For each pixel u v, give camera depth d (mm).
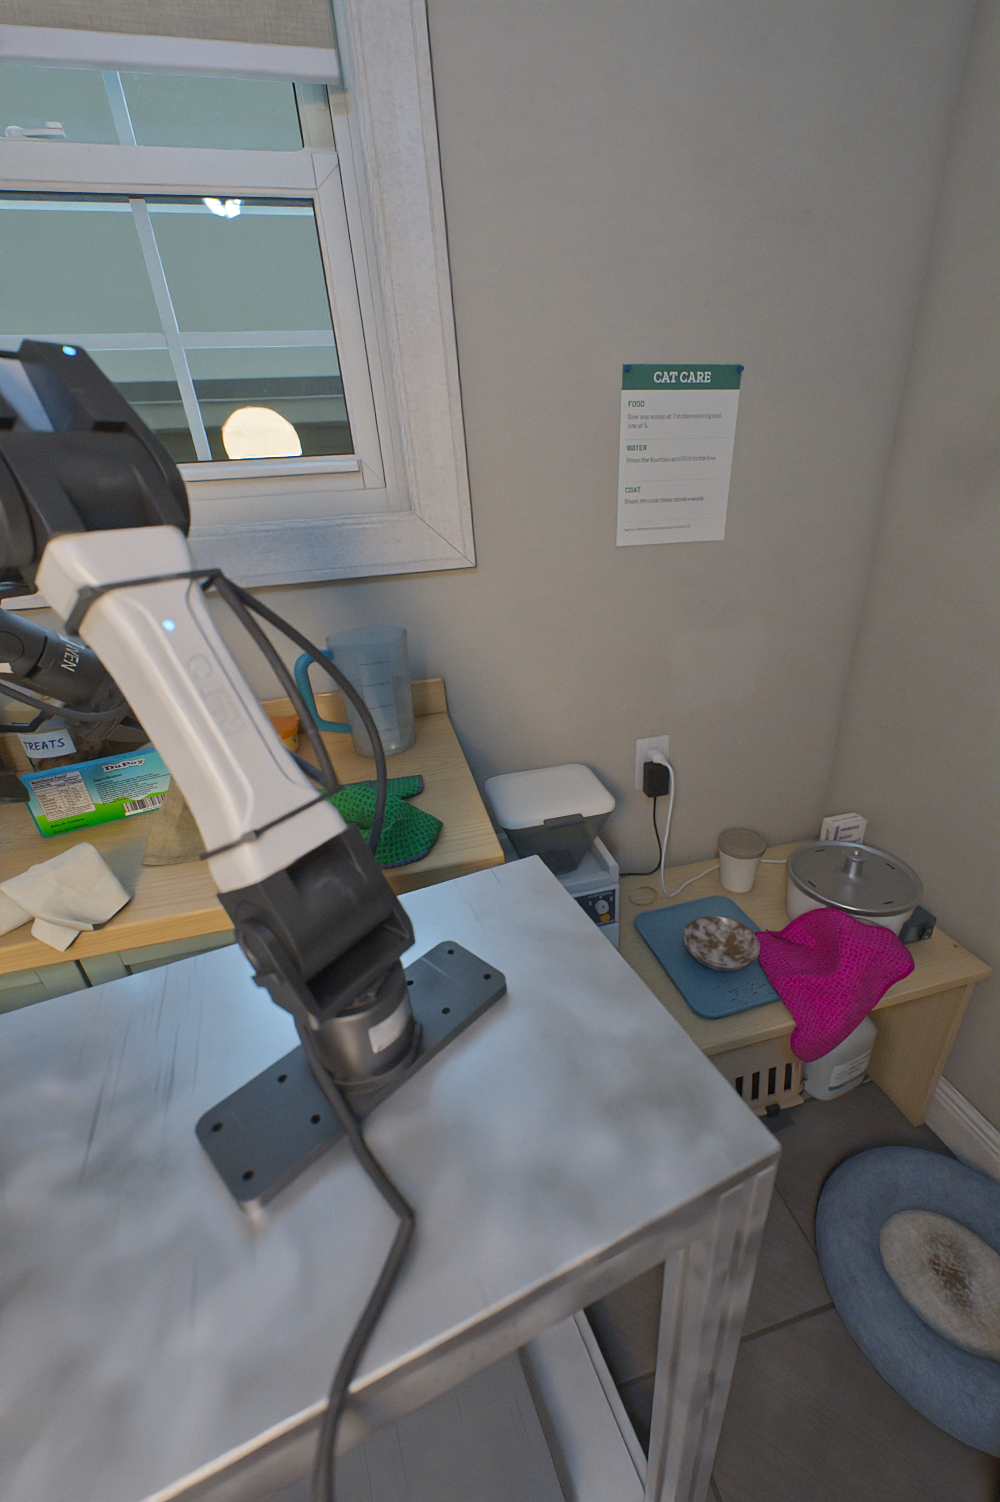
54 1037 416
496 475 898
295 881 325
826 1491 768
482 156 743
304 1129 334
